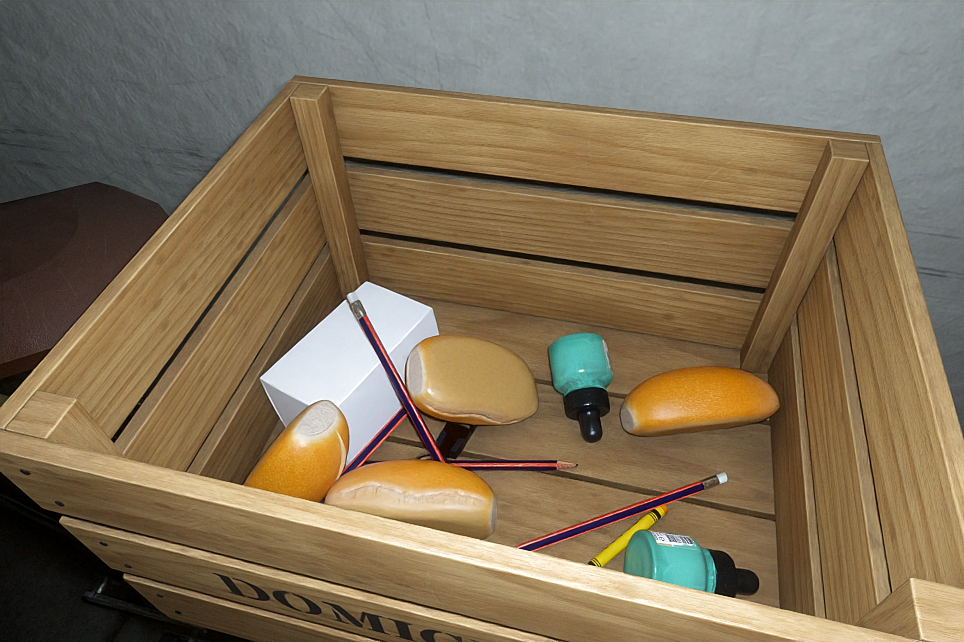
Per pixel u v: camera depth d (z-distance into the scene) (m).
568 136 0.482
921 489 0.288
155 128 0.806
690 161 0.472
